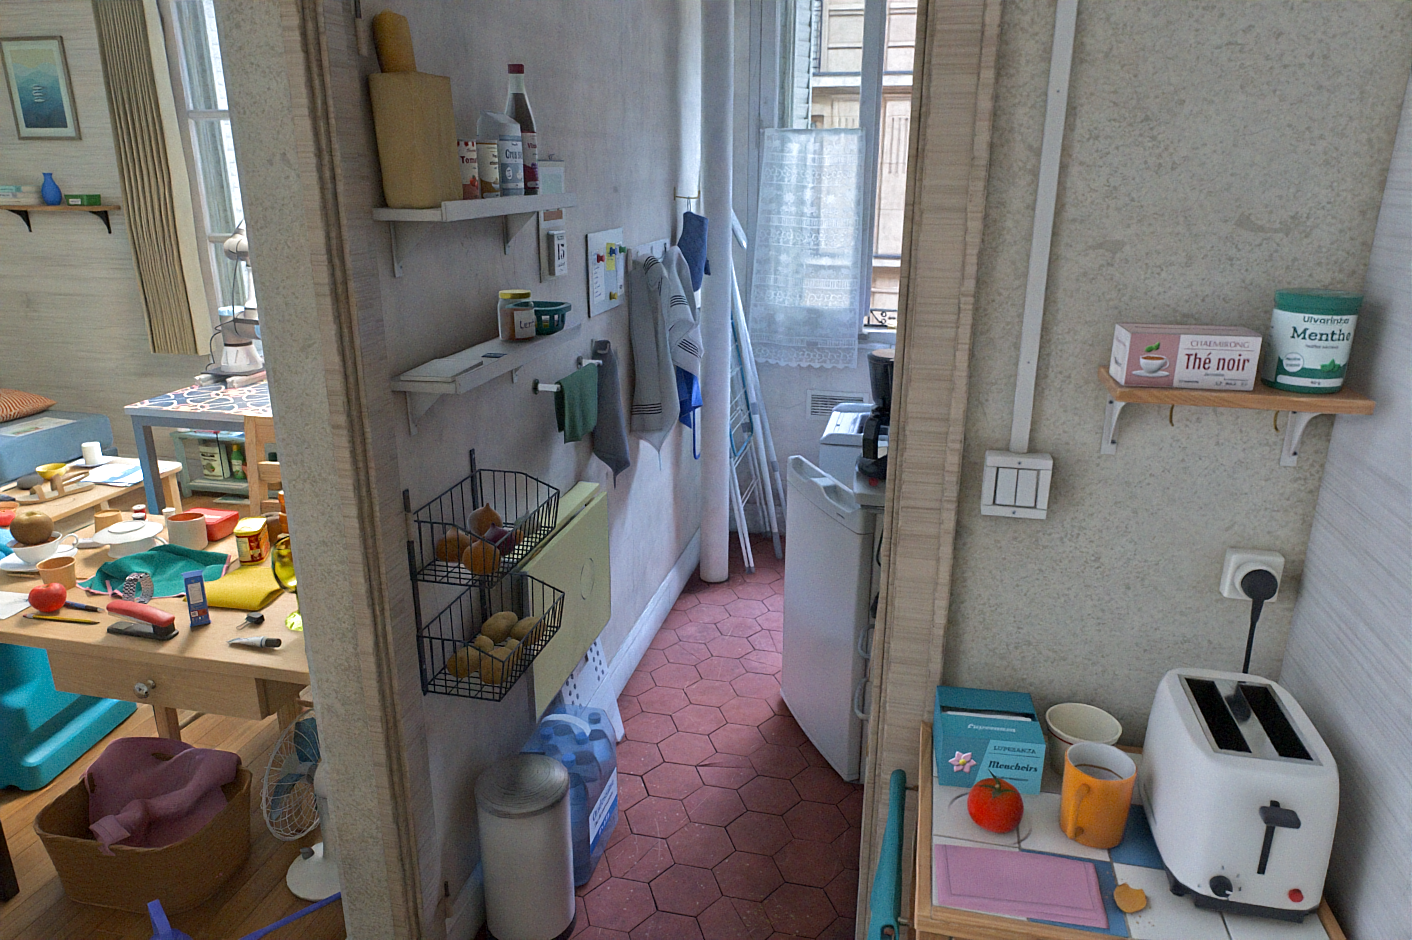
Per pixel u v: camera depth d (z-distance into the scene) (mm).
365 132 1490
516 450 2143
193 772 2318
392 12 1461
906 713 1377
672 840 2372
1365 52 1028
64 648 1832
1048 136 1113
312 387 1458
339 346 1412
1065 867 1068
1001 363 1214
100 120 4495
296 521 1542
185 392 3026
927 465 1260
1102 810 1097
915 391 1234
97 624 1885
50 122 4544
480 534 1870
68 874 2139
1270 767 970
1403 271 1004
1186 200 1110
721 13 3181
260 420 2628
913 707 1372
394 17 1464
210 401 2913
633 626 3180
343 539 1531
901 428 1267
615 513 2896
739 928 2100
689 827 2419
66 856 2113
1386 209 1052
